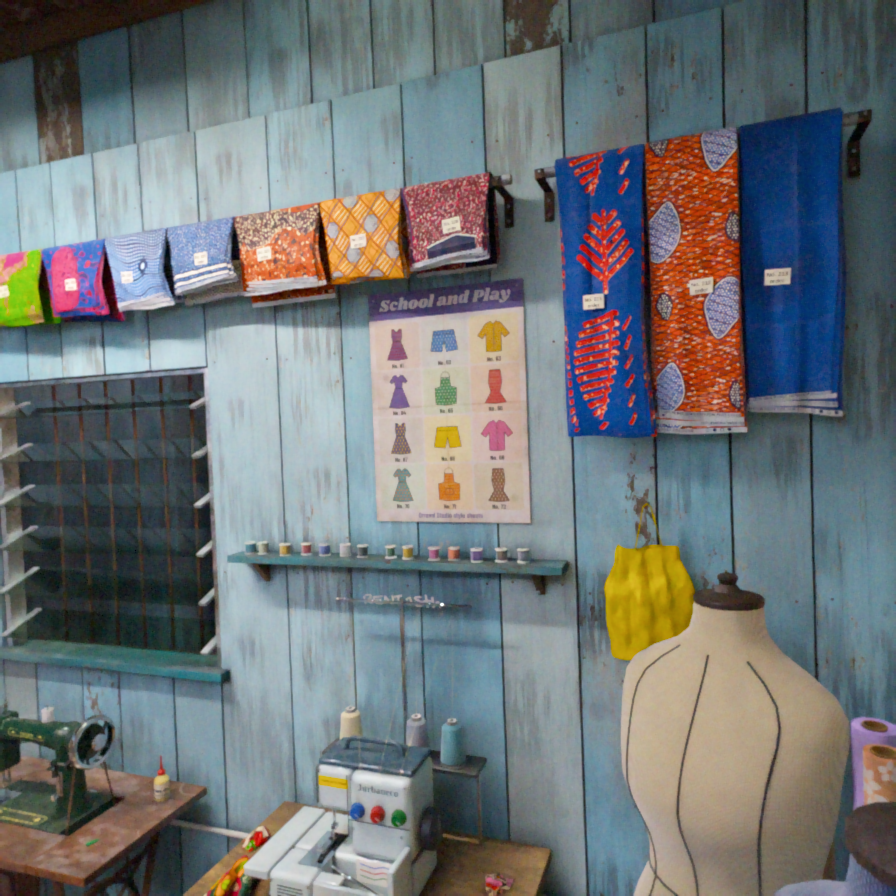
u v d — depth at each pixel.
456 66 1.722
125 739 2.145
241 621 1.977
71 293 1.997
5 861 1.698
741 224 1.383
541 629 1.664
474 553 1.644
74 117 2.163
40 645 2.320
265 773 1.970
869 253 1.394
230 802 2.018
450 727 1.632
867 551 1.417
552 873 1.682
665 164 1.418
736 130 1.371
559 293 1.614
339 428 1.837
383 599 1.811
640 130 1.537
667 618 1.483
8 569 2.318
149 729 2.110
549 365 1.630
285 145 1.857
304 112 1.832
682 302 1.418
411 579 1.780
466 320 1.692
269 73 1.909
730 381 1.388
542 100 1.609
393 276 1.634
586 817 1.648
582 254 1.485
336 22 1.833
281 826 1.783
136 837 1.764
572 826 1.659
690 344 1.425
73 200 2.125
